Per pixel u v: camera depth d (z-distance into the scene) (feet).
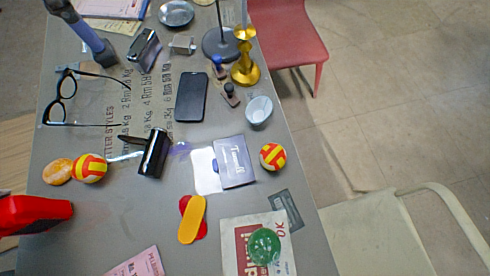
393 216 2.942
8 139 2.155
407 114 5.209
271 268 1.454
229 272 1.435
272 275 1.438
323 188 4.442
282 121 1.909
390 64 5.790
